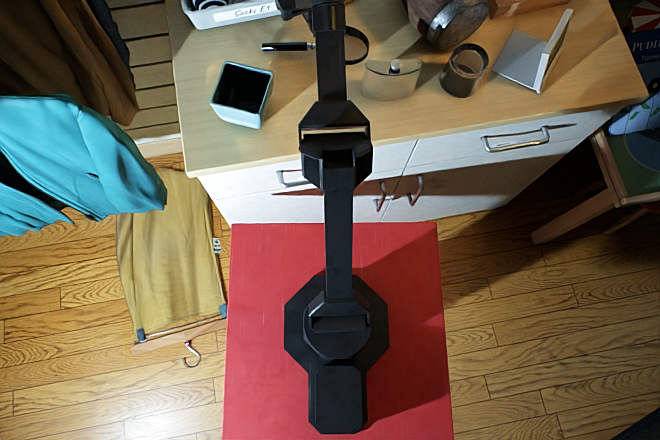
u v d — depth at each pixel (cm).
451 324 153.1
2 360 148.3
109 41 92.0
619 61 90.4
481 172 117.0
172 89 133.0
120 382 146.9
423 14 82.7
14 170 96.1
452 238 161.1
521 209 164.3
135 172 100.3
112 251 158.4
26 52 90.0
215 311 152.3
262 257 95.9
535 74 88.7
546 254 160.0
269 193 103.6
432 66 89.6
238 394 88.5
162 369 148.2
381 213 135.9
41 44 90.7
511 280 157.3
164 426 143.6
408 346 91.3
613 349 151.5
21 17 83.5
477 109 87.2
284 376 89.5
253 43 90.5
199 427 143.6
